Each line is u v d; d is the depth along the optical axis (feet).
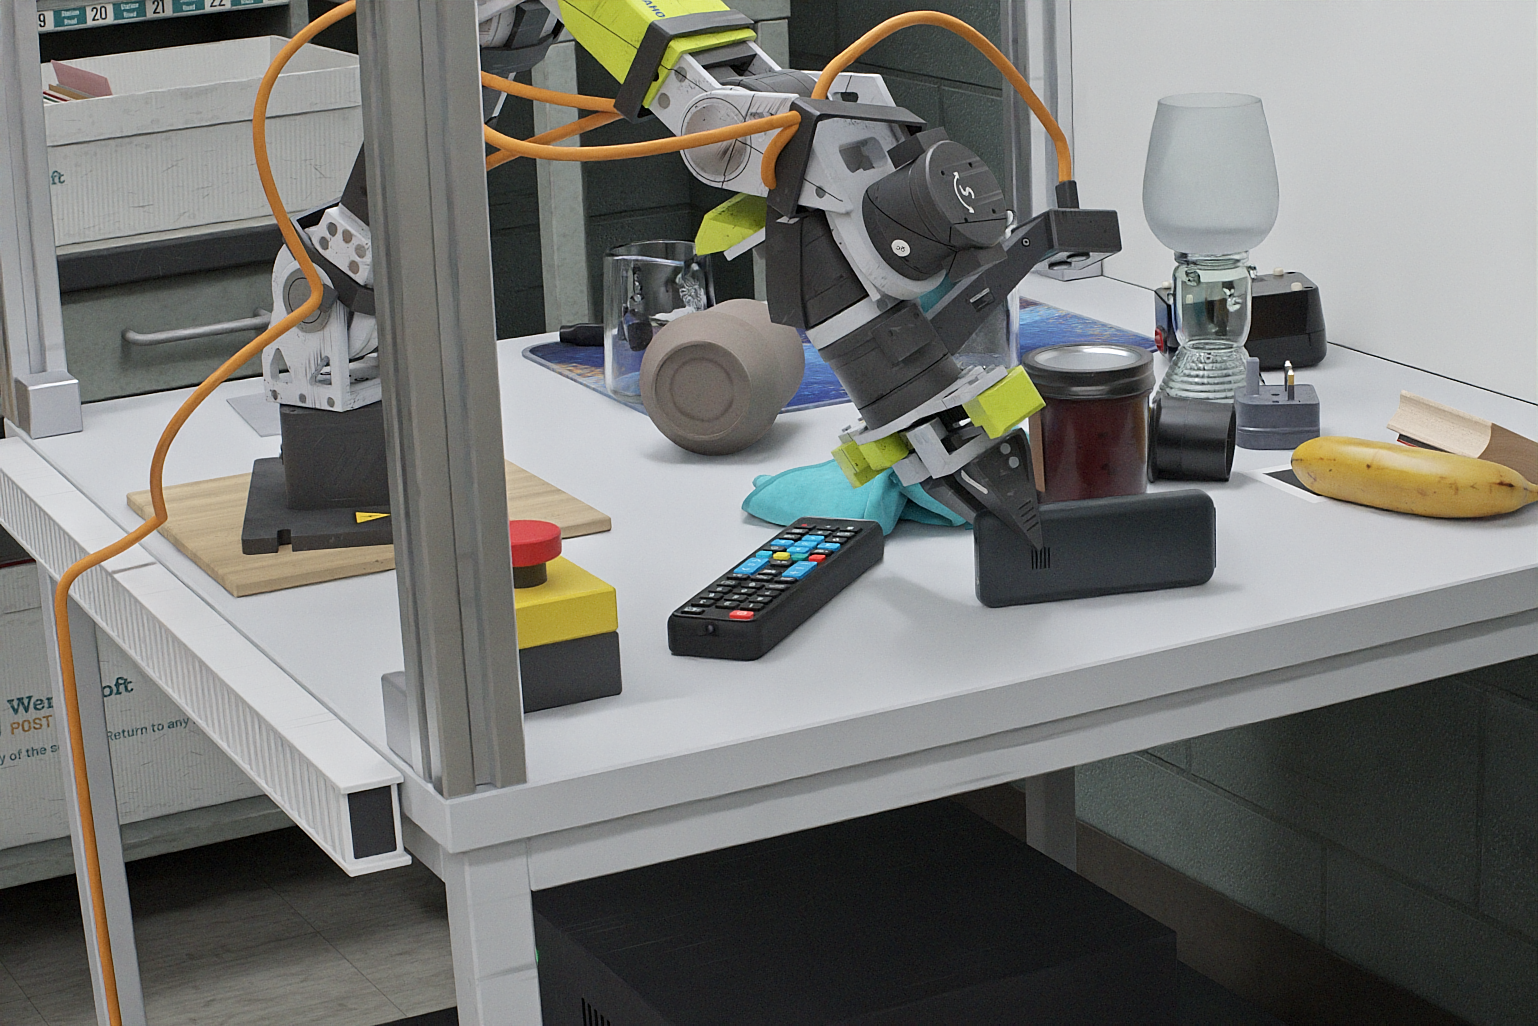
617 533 5.593
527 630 4.617
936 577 5.279
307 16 9.583
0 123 6.340
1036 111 5.217
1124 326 7.153
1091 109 7.645
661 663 4.869
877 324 4.937
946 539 5.500
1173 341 6.636
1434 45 6.430
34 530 6.033
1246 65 7.038
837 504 5.477
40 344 6.526
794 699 4.687
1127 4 7.424
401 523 4.260
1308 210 6.925
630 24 4.972
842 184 4.830
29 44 6.333
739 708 4.654
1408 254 6.633
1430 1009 8.315
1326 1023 8.749
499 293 11.028
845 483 5.520
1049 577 5.099
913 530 5.561
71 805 6.811
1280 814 8.798
